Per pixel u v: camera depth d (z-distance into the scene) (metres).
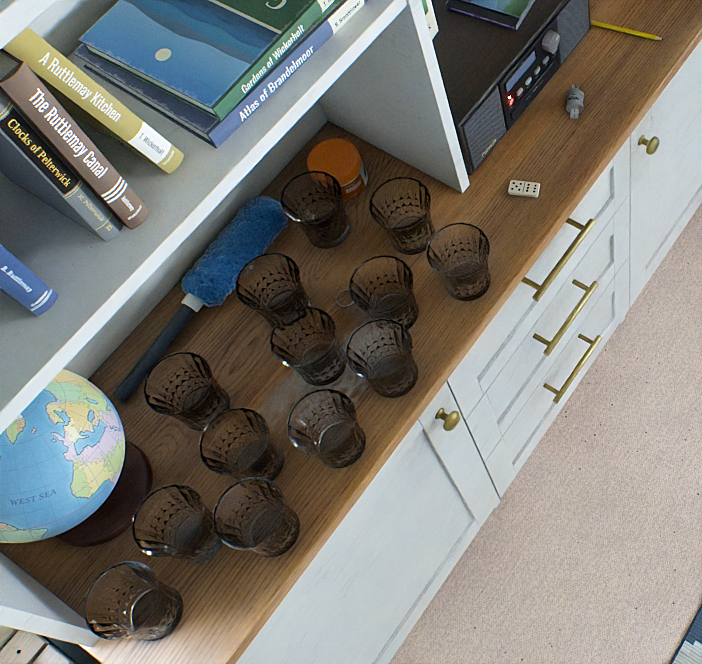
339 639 1.541
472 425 1.588
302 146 1.517
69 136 0.831
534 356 1.734
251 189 1.457
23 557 1.227
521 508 2.047
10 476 1.015
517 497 2.059
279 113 1.018
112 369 1.347
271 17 1.024
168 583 1.205
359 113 1.448
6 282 0.858
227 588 1.200
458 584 1.977
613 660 1.898
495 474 1.851
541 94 1.555
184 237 0.970
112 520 1.225
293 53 1.027
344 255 1.423
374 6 1.087
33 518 1.043
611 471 2.079
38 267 0.938
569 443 2.112
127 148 0.993
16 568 1.201
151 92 1.006
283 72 1.024
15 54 0.770
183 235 0.968
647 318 2.250
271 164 1.471
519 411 1.790
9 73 0.758
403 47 1.204
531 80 1.482
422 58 1.199
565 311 1.769
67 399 1.072
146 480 1.253
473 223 1.443
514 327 1.561
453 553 1.858
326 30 1.051
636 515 2.033
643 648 1.907
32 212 0.969
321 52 1.057
